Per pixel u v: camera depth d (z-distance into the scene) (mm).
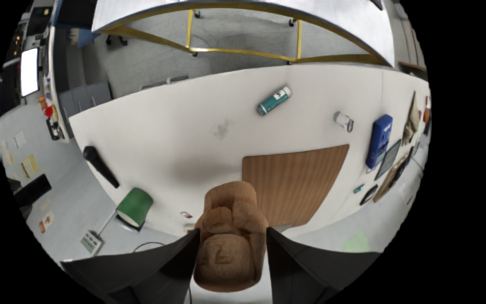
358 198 210
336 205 227
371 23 81
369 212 179
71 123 297
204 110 194
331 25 130
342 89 144
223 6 174
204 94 186
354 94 140
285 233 297
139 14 178
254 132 193
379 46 93
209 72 1047
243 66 988
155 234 428
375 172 169
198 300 113
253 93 175
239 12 841
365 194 199
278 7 143
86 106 893
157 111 208
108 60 1151
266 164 205
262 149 200
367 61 182
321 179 199
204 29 933
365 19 86
